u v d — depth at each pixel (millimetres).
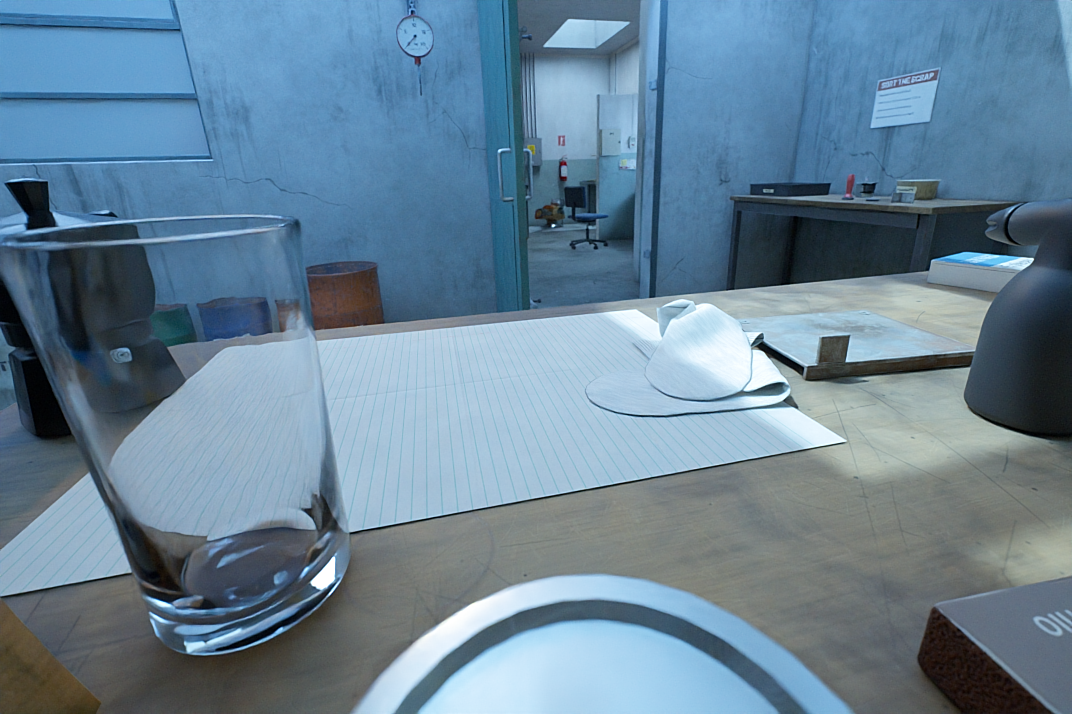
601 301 4025
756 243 3360
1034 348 265
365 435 297
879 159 2653
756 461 260
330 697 148
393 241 2760
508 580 189
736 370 349
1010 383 277
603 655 80
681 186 3096
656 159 2989
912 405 315
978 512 217
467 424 306
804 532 209
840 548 199
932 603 173
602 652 81
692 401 322
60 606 183
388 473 258
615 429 295
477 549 205
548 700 74
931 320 482
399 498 238
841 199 2449
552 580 91
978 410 296
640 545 204
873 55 2624
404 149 2632
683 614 84
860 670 151
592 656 80
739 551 200
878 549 198
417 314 2920
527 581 188
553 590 89
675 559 196
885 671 151
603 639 83
